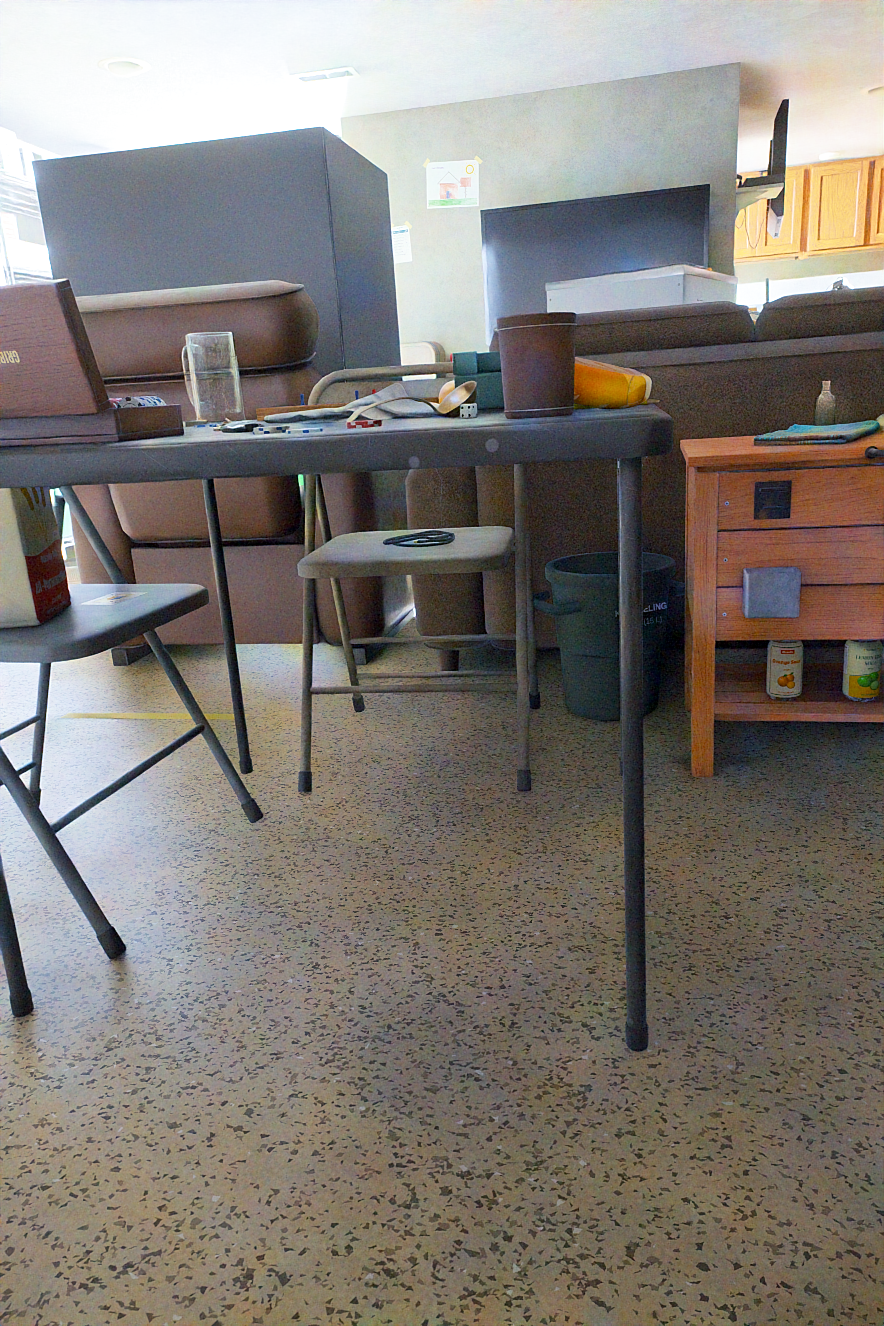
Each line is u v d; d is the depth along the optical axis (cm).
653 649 209.0
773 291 760.5
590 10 383.2
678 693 228.8
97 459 96.5
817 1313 78.7
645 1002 108.0
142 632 138.4
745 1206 88.6
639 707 97.7
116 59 402.5
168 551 269.9
